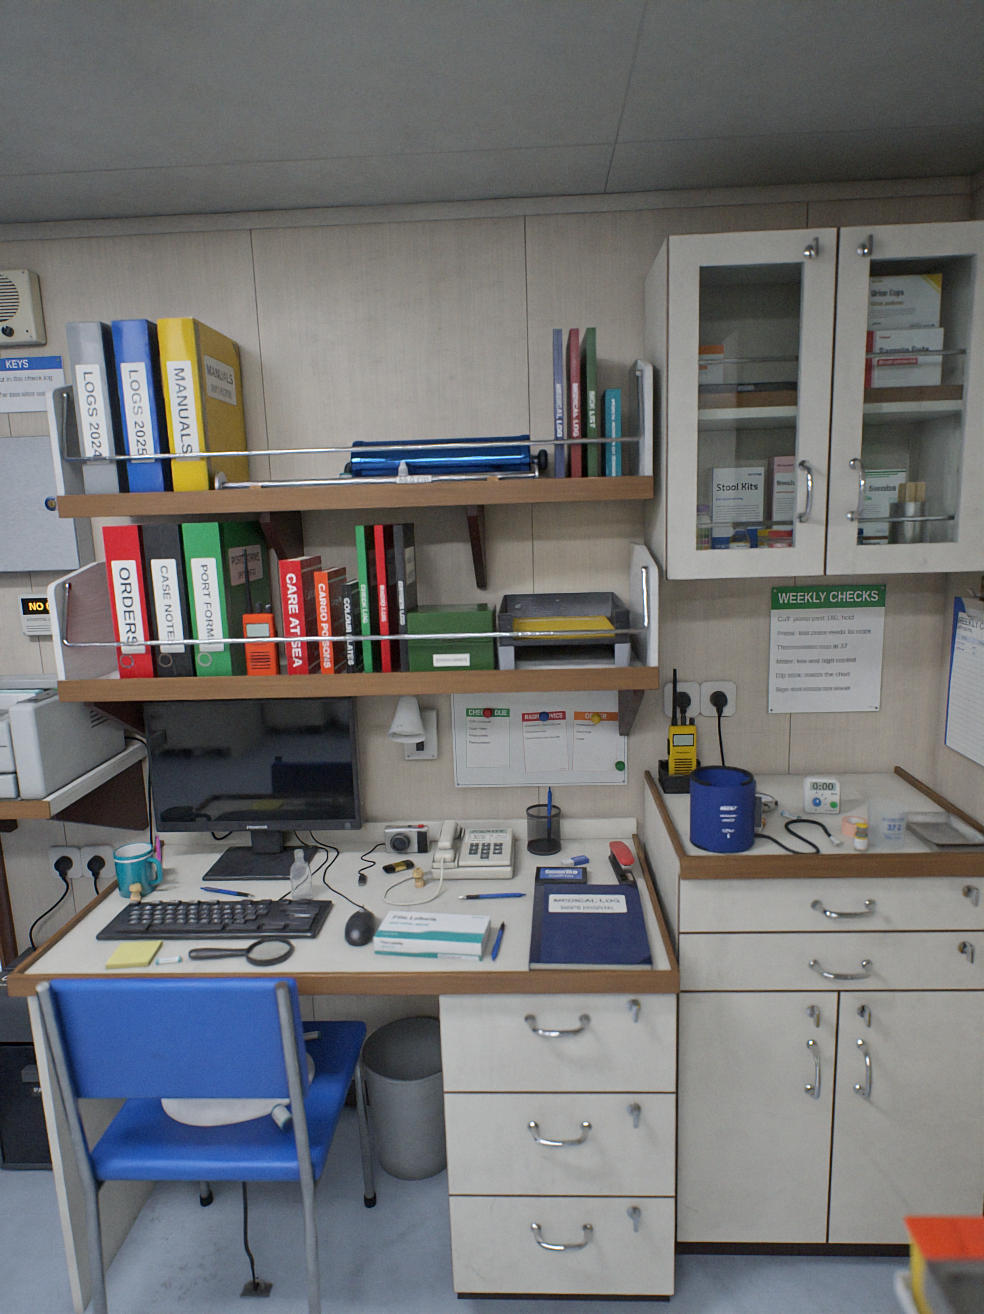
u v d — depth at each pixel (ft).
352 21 3.618
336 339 5.983
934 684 6.259
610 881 5.775
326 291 5.925
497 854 5.955
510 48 3.871
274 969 4.795
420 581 6.281
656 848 5.867
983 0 3.614
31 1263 5.705
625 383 5.954
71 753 5.648
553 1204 4.956
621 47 3.893
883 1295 5.279
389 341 5.970
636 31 3.765
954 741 5.795
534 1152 4.896
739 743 6.407
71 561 6.127
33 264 5.977
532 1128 4.826
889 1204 5.284
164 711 6.001
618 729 6.406
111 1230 5.692
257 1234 5.877
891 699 6.294
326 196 5.605
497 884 5.785
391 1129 6.215
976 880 4.861
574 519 6.147
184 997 4.268
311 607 5.537
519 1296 5.321
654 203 5.709
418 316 5.930
